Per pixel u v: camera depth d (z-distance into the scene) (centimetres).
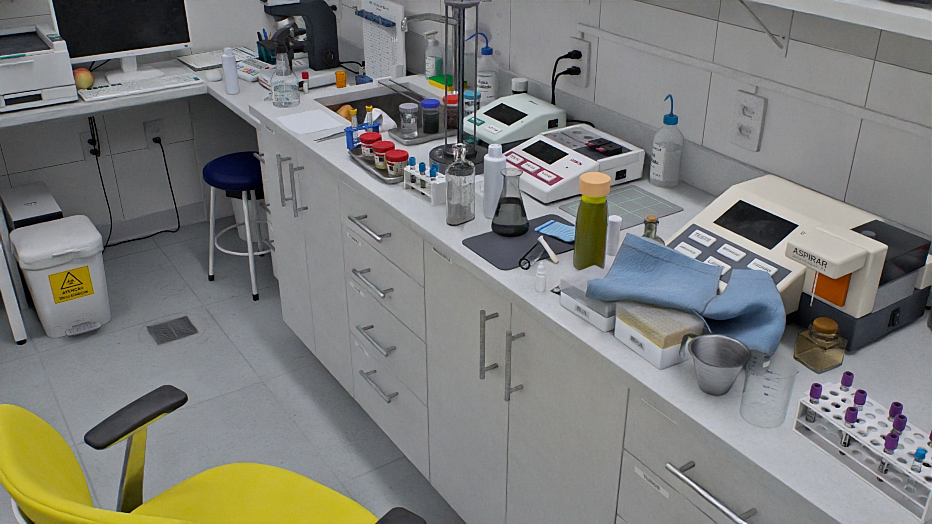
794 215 164.4
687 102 215.0
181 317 334.3
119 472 257.7
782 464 127.2
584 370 163.3
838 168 184.3
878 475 121.7
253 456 264.1
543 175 210.0
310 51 336.0
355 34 356.4
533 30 258.4
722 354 144.6
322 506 173.1
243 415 281.6
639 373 147.1
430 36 308.0
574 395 168.3
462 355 203.2
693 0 205.1
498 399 194.2
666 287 155.6
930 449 121.3
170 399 172.7
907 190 172.5
